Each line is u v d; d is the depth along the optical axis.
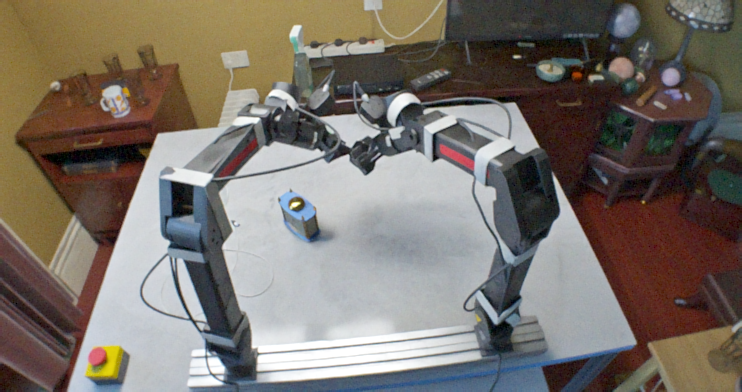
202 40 1.811
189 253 0.612
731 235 2.015
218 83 1.973
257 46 1.866
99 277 1.966
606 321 0.934
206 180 0.567
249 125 0.705
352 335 0.935
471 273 1.040
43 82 1.759
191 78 1.936
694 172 2.390
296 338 0.931
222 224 0.624
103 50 1.773
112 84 1.626
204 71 1.920
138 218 1.180
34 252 1.638
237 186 1.261
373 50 1.809
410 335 0.891
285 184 1.263
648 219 2.151
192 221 0.599
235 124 0.721
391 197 1.219
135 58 1.824
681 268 1.931
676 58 1.915
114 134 1.594
